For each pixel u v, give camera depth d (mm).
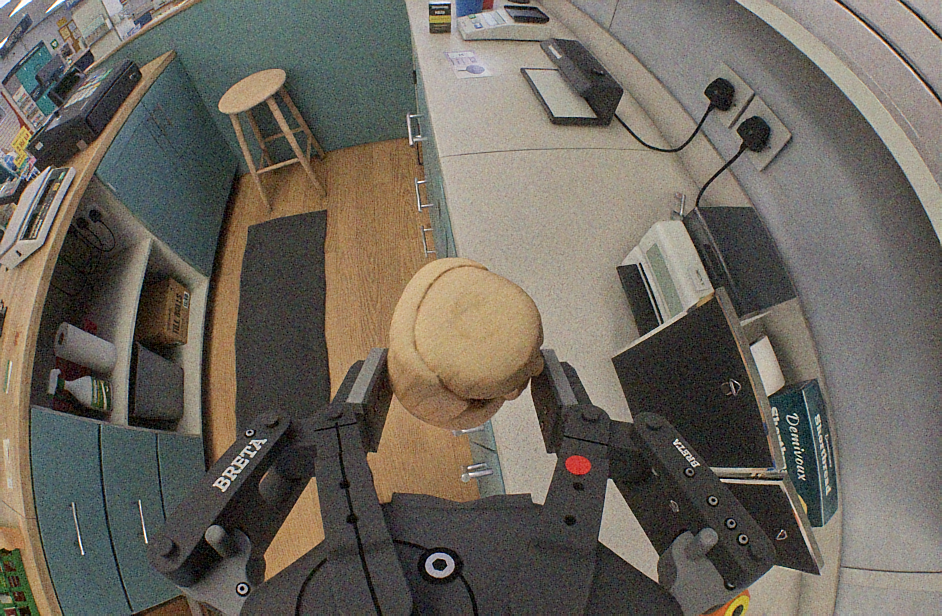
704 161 456
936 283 98
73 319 729
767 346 319
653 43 476
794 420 258
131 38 596
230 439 1092
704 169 462
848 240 228
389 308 1341
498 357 84
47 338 587
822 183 250
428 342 85
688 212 465
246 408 1143
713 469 211
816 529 232
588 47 678
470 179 462
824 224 263
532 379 133
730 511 51
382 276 1394
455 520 59
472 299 88
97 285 792
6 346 271
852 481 200
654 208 462
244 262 1389
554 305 392
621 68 589
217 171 1313
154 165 833
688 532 55
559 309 390
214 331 1263
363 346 1276
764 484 157
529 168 476
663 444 75
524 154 488
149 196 823
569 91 551
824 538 211
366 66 1256
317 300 1330
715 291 193
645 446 77
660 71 494
